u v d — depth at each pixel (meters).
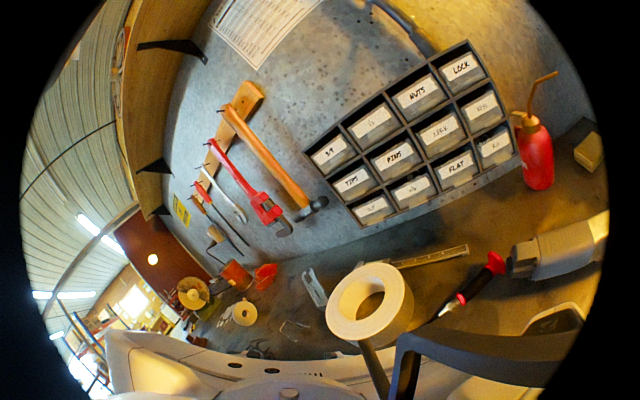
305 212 0.378
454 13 0.085
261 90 0.318
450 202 0.288
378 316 0.172
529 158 0.106
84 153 0.670
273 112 0.340
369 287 0.258
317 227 0.483
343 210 0.416
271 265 0.608
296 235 0.541
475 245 0.179
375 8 0.145
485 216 0.193
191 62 0.316
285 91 0.303
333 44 0.217
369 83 0.241
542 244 0.053
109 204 1.740
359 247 0.410
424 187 0.168
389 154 0.167
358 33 0.190
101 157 1.050
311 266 0.490
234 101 0.335
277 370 0.060
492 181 0.218
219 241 0.743
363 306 0.254
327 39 0.214
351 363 0.069
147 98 0.321
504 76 0.105
